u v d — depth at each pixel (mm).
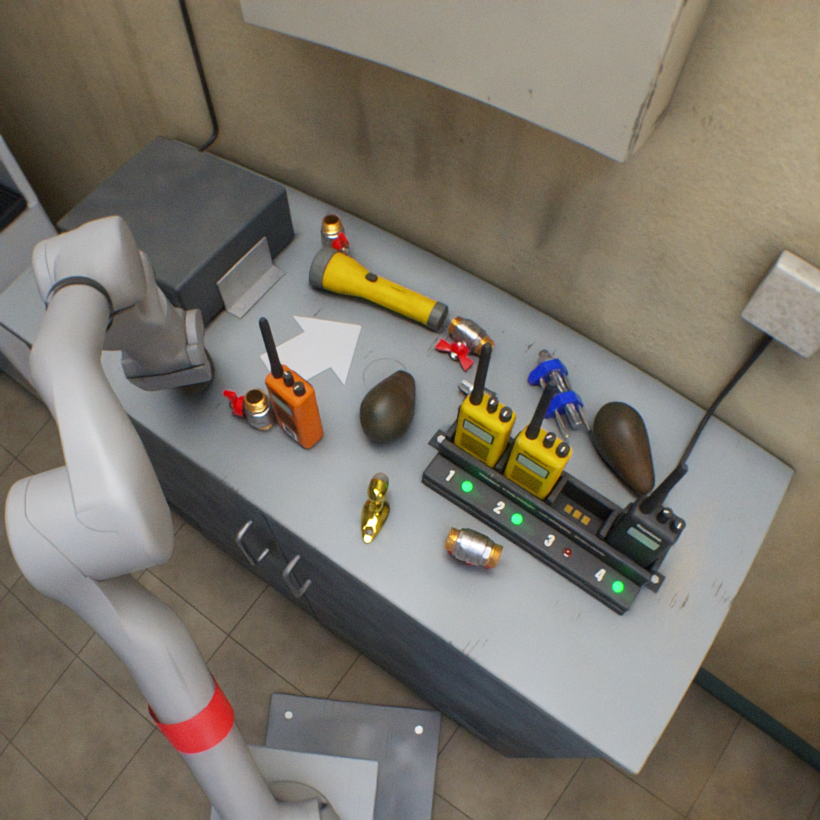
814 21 365
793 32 378
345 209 921
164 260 775
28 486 311
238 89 817
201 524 1473
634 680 676
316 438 778
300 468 783
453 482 738
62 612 1688
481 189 725
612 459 722
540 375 776
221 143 954
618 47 393
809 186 461
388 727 1528
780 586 962
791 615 1001
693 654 679
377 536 749
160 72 875
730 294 613
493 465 721
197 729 404
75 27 884
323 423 800
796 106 417
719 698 1485
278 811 505
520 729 973
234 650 1625
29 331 889
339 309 856
